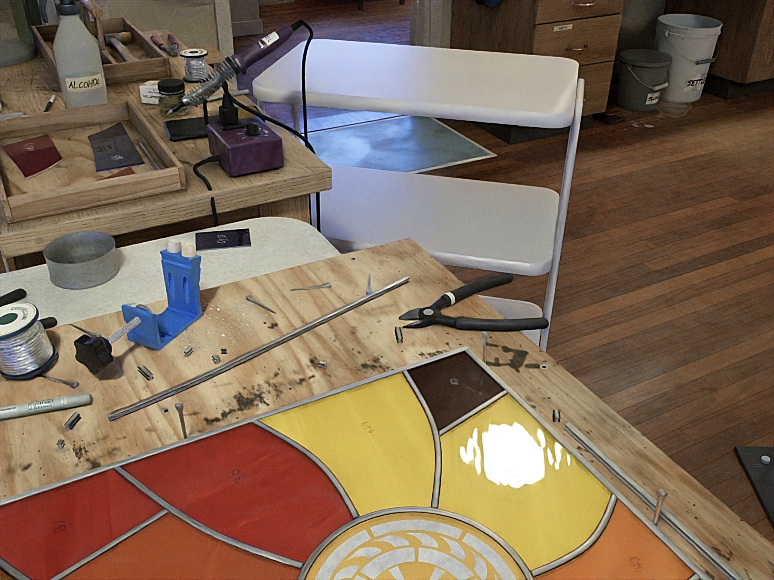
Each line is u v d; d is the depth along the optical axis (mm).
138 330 828
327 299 920
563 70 1722
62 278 959
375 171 2064
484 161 3215
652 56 3708
